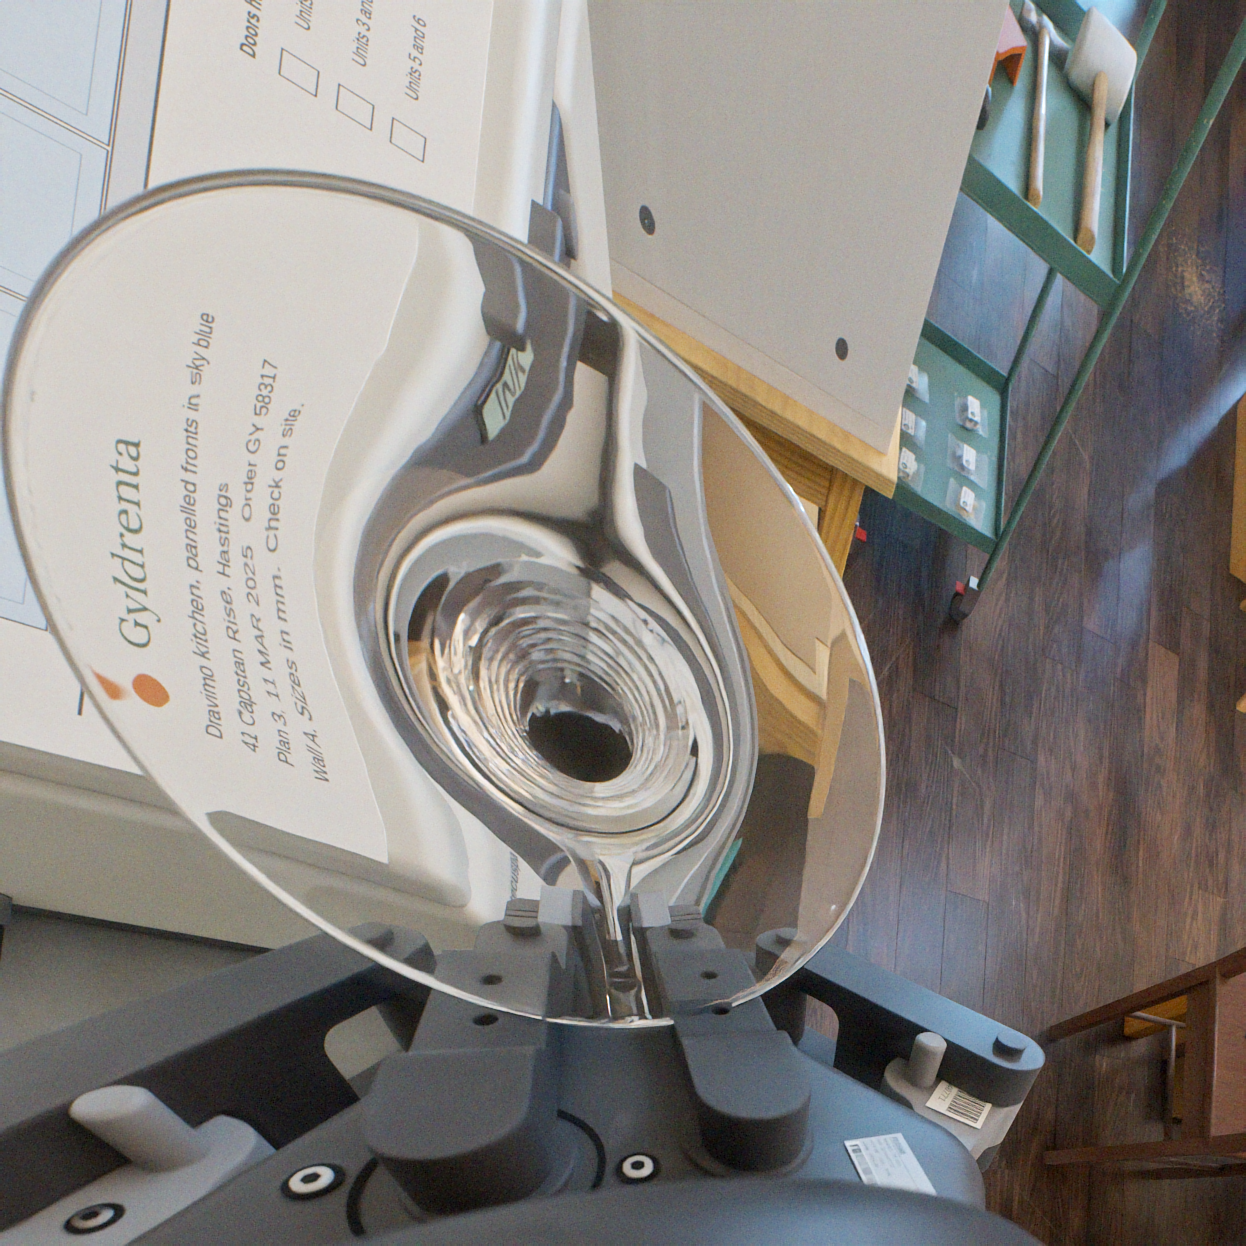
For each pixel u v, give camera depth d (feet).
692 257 1.598
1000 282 4.567
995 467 3.935
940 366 3.780
